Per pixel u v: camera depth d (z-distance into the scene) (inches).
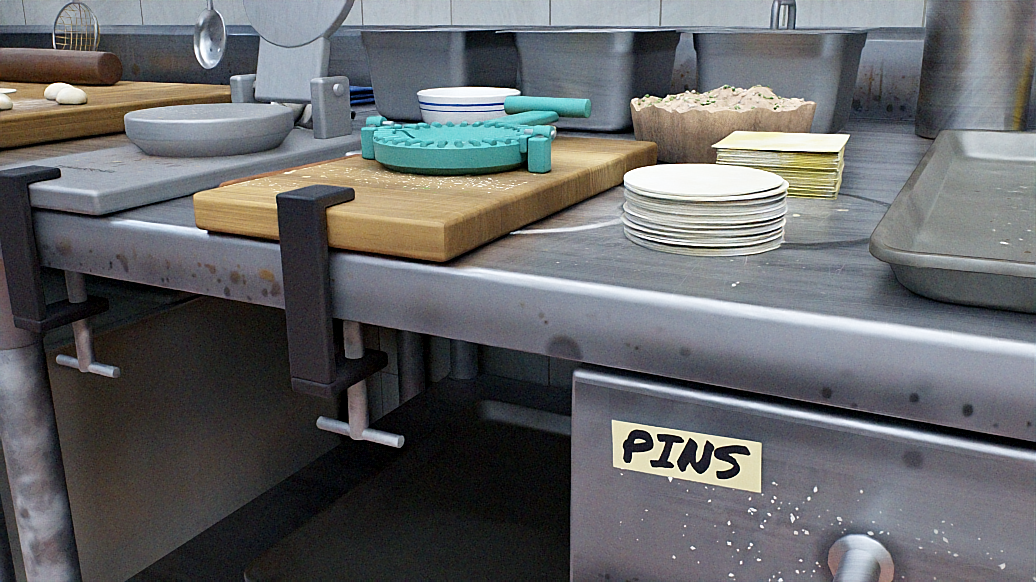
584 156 25.49
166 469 43.00
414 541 36.52
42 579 30.04
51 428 29.25
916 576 15.46
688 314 16.08
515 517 38.20
